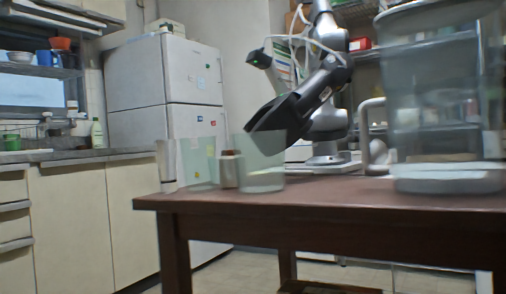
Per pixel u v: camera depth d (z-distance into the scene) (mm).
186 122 2189
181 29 2616
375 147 713
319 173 813
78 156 1644
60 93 2281
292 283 694
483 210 387
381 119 2408
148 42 2164
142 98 2218
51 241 1541
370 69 2426
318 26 800
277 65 2447
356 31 2460
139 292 1967
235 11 2513
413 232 464
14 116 1925
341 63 746
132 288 1928
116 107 2347
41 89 2180
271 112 690
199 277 2140
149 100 2187
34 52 2146
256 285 1960
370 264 2142
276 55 2442
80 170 1673
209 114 2391
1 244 1377
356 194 535
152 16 2848
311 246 539
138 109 2242
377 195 514
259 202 534
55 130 2124
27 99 2107
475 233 428
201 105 2426
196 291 1941
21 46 2076
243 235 602
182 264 685
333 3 2087
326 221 525
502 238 415
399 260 475
